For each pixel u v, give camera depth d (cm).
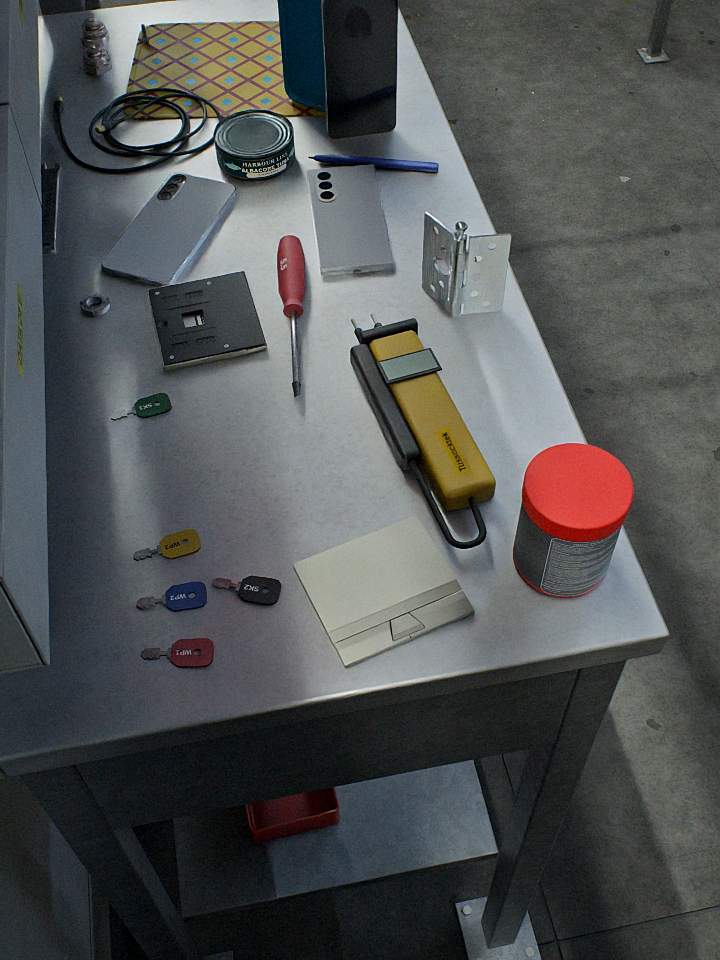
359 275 100.6
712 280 231.7
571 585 76.4
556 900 151.4
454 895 152.0
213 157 112.6
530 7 304.8
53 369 93.6
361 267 100.3
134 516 83.5
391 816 129.0
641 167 257.2
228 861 125.9
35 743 71.8
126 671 75.1
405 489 84.7
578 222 244.7
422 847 126.6
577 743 92.0
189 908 122.7
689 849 155.5
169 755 77.8
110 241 104.3
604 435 204.9
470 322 96.4
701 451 202.0
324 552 80.2
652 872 153.5
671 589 183.1
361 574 79.0
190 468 86.4
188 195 107.4
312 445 87.7
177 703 73.5
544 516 71.2
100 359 94.3
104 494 84.9
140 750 74.0
